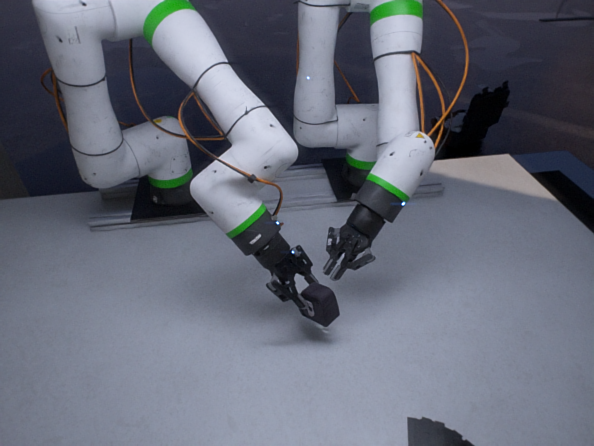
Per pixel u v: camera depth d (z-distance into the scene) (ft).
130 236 4.036
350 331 3.207
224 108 2.620
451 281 3.607
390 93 3.151
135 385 2.862
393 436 2.609
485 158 5.176
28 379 2.892
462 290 3.529
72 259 3.793
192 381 2.886
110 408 2.738
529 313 3.346
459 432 2.629
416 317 3.312
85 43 2.606
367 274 3.666
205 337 3.161
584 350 3.088
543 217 4.287
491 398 2.801
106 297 3.455
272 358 3.026
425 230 4.123
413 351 3.075
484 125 10.400
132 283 3.574
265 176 2.628
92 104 2.959
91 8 2.514
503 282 3.600
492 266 3.747
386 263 3.770
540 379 2.908
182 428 2.641
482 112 9.986
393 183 2.737
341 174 4.606
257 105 2.627
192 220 4.196
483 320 3.292
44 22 2.459
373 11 3.157
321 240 4.004
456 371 2.953
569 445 2.572
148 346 3.098
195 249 3.901
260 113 2.603
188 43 2.643
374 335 3.181
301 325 3.248
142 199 4.245
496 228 4.151
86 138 3.146
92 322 3.262
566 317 3.318
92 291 3.504
